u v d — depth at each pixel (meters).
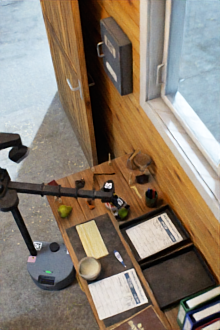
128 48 2.294
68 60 3.038
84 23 3.053
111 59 2.468
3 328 3.004
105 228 2.582
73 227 2.598
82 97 2.979
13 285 3.188
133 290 2.345
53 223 3.485
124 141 3.167
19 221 2.729
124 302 2.308
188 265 2.410
